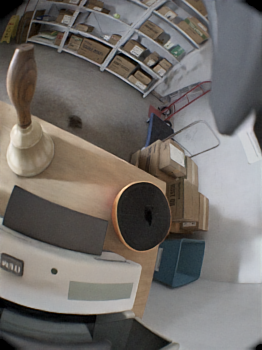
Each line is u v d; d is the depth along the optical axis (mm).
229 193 926
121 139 1404
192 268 839
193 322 213
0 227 60
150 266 217
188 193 755
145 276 203
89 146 212
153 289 580
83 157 201
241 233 691
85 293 72
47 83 965
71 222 116
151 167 1044
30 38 663
